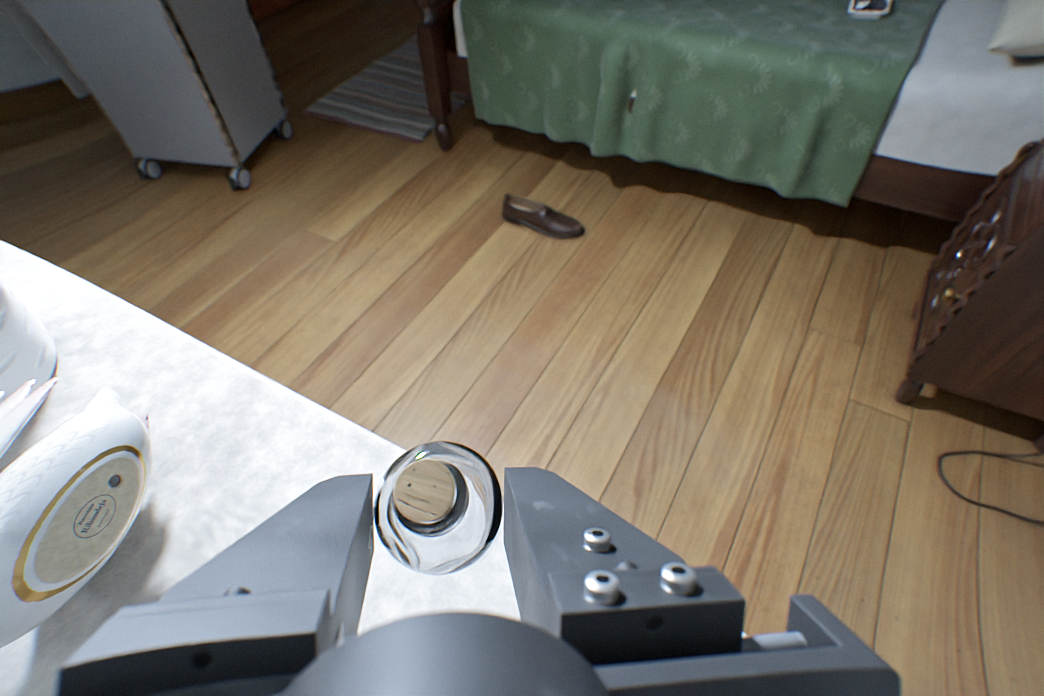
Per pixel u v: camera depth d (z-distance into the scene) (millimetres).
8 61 2438
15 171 2260
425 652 76
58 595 281
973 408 1460
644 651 103
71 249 1969
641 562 129
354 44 2965
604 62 1740
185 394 411
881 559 1227
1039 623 1163
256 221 2041
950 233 1887
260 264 1894
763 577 1210
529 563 133
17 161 2304
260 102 2176
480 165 2227
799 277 1779
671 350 1609
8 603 270
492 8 1837
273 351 1651
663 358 1591
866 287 1743
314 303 1771
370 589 321
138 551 339
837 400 1486
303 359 1629
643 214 2003
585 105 1895
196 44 1841
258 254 1926
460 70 2066
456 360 1609
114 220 2069
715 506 1313
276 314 1745
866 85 1462
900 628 1144
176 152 2110
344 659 79
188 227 2031
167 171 2263
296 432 388
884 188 1612
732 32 1595
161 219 2065
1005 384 1288
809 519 1287
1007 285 1146
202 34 1860
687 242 1900
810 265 1812
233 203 2114
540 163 2224
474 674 72
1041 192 1139
